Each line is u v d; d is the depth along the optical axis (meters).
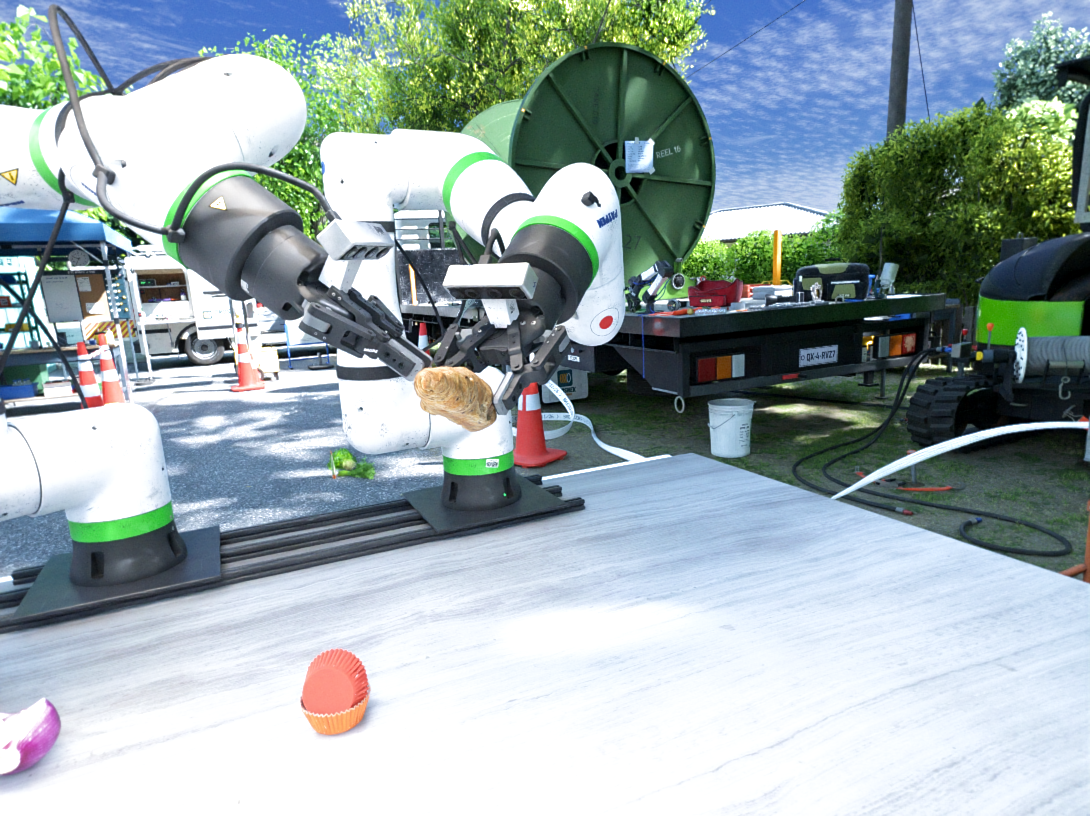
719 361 4.547
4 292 12.155
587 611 0.913
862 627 0.840
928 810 0.563
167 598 1.028
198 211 0.587
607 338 0.913
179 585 1.013
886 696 0.707
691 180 7.201
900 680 0.733
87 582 1.021
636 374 6.236
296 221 0.641
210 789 0.629
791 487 1.374
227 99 0.650
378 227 0.641
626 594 0.955
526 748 0.656
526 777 0.618
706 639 0.829
